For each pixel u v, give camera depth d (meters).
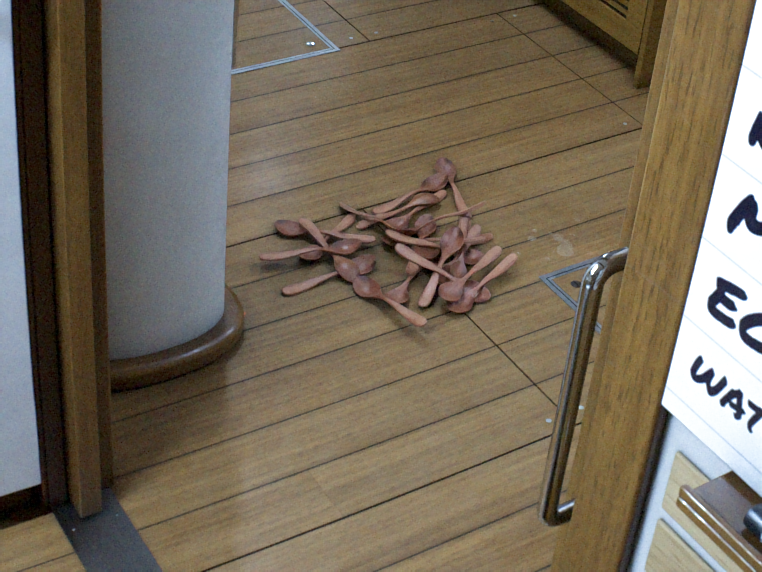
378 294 2.752
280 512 2.281
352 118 3.302
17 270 1.935
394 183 3.103
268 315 2.691
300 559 2.203
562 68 3.601
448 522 2.304
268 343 2.625
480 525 2.305
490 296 2.813
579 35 3.756
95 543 2.173
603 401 0.919
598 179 3.200
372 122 3.297
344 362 2.605
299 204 3.000
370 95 3.395
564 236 3.006
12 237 1.905
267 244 2.874
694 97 0.793
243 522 2.253
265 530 2.245
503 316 2.765
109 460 2.251
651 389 0.876
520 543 2.281
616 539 0.938
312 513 2.287
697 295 0.827
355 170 3.128
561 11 3.837
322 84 3.413
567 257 2.946
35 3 1.807
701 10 0.775
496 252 2.881
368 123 3.292
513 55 3.629
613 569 0.948
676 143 0.813
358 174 3.116
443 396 2.558
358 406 2.512
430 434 2.472
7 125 1.823
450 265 2.855
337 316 2.712
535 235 2.999
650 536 0.923
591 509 0.955
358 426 2.470
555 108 3.436
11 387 2.021
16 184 1.871
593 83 3.554
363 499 2.326
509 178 3.166
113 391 2.469
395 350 2.649
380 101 3.377
